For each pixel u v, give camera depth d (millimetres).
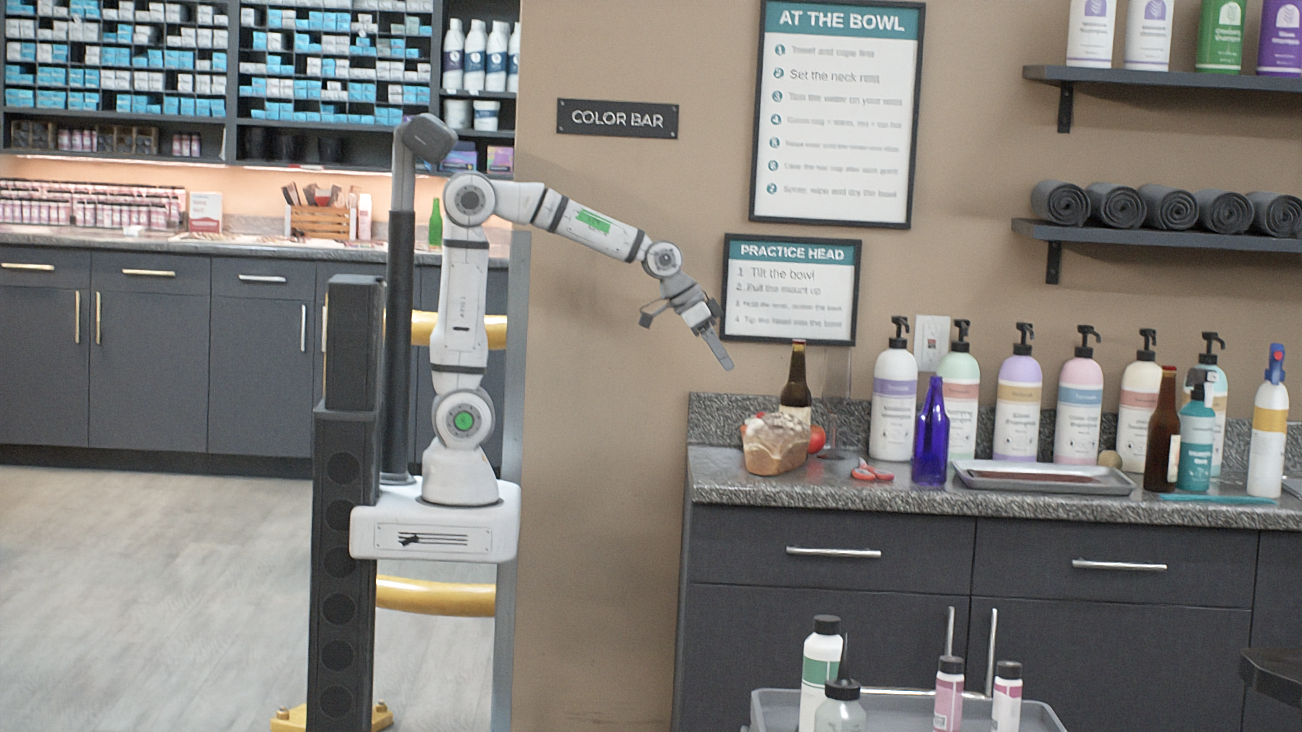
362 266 7882
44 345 7904
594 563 4198
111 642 5708
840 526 3774
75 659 5531
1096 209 3939
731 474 3821
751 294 4120
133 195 8256
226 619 6002
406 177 3893
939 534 3779
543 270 4113
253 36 8332
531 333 4130
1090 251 4125
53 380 7924
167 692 5287
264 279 7850
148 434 7959
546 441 4161
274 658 5636
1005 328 4144
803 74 4061
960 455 4037
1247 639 3817
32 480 7789
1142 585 3799
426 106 8382
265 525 7240
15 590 6201
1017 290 4134
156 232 8195
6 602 6062
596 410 4154
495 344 4822
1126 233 3889
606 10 4044
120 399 7938
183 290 7883
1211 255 4130
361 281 3739
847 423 4143
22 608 6006
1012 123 4087
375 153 8405
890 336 4143
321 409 3749
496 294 7905
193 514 7354
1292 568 3799
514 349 4133
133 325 7899
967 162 4097
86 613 5989
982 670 3817
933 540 3781
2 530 6960
